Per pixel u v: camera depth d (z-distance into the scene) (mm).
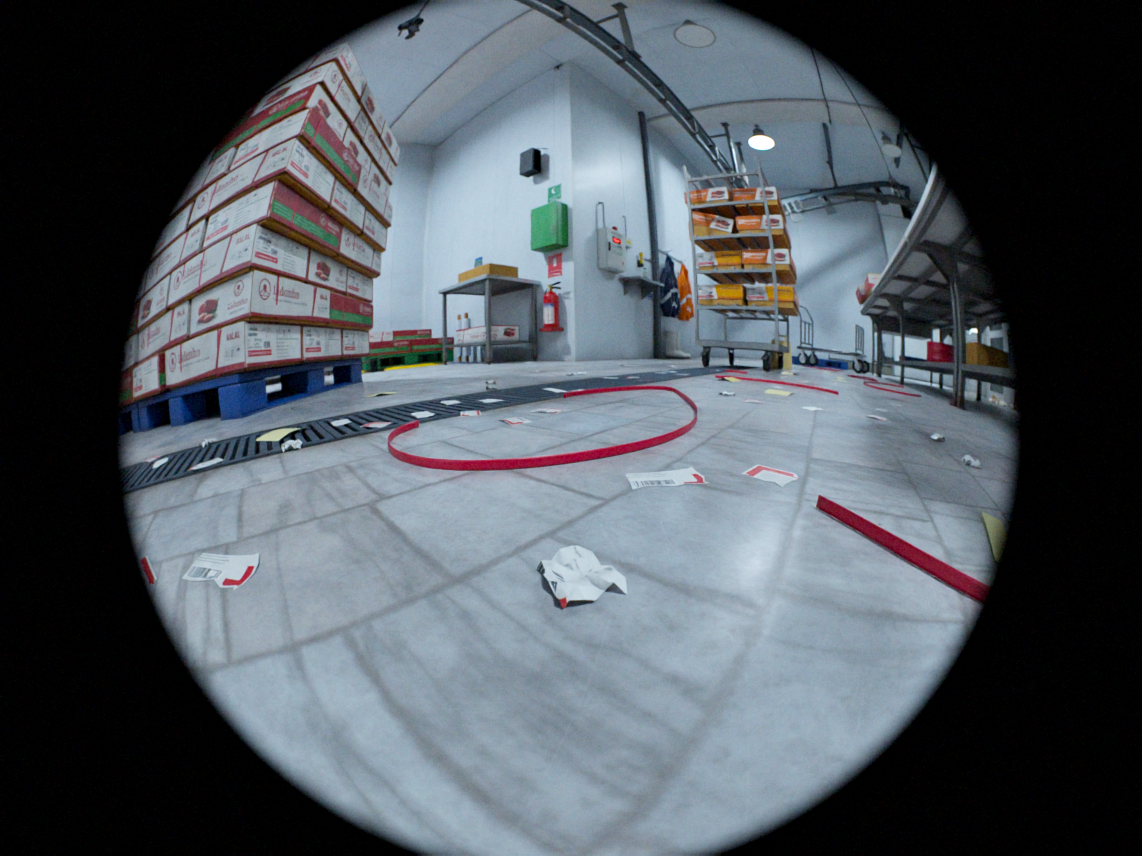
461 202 4197
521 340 3470
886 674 72
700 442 466
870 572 146
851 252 4888
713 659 119
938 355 1480
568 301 3325
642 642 136
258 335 791
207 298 636
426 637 135
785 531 218
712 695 99
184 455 369
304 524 225
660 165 4352
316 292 1124
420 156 4348
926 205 534
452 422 625
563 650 134
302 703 75
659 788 62
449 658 124
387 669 110
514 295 3793
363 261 1500
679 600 163
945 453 327
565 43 2165
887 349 4851
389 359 4116
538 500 297
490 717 95
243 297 683
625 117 3529
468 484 332
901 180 2846
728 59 2014
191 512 192
